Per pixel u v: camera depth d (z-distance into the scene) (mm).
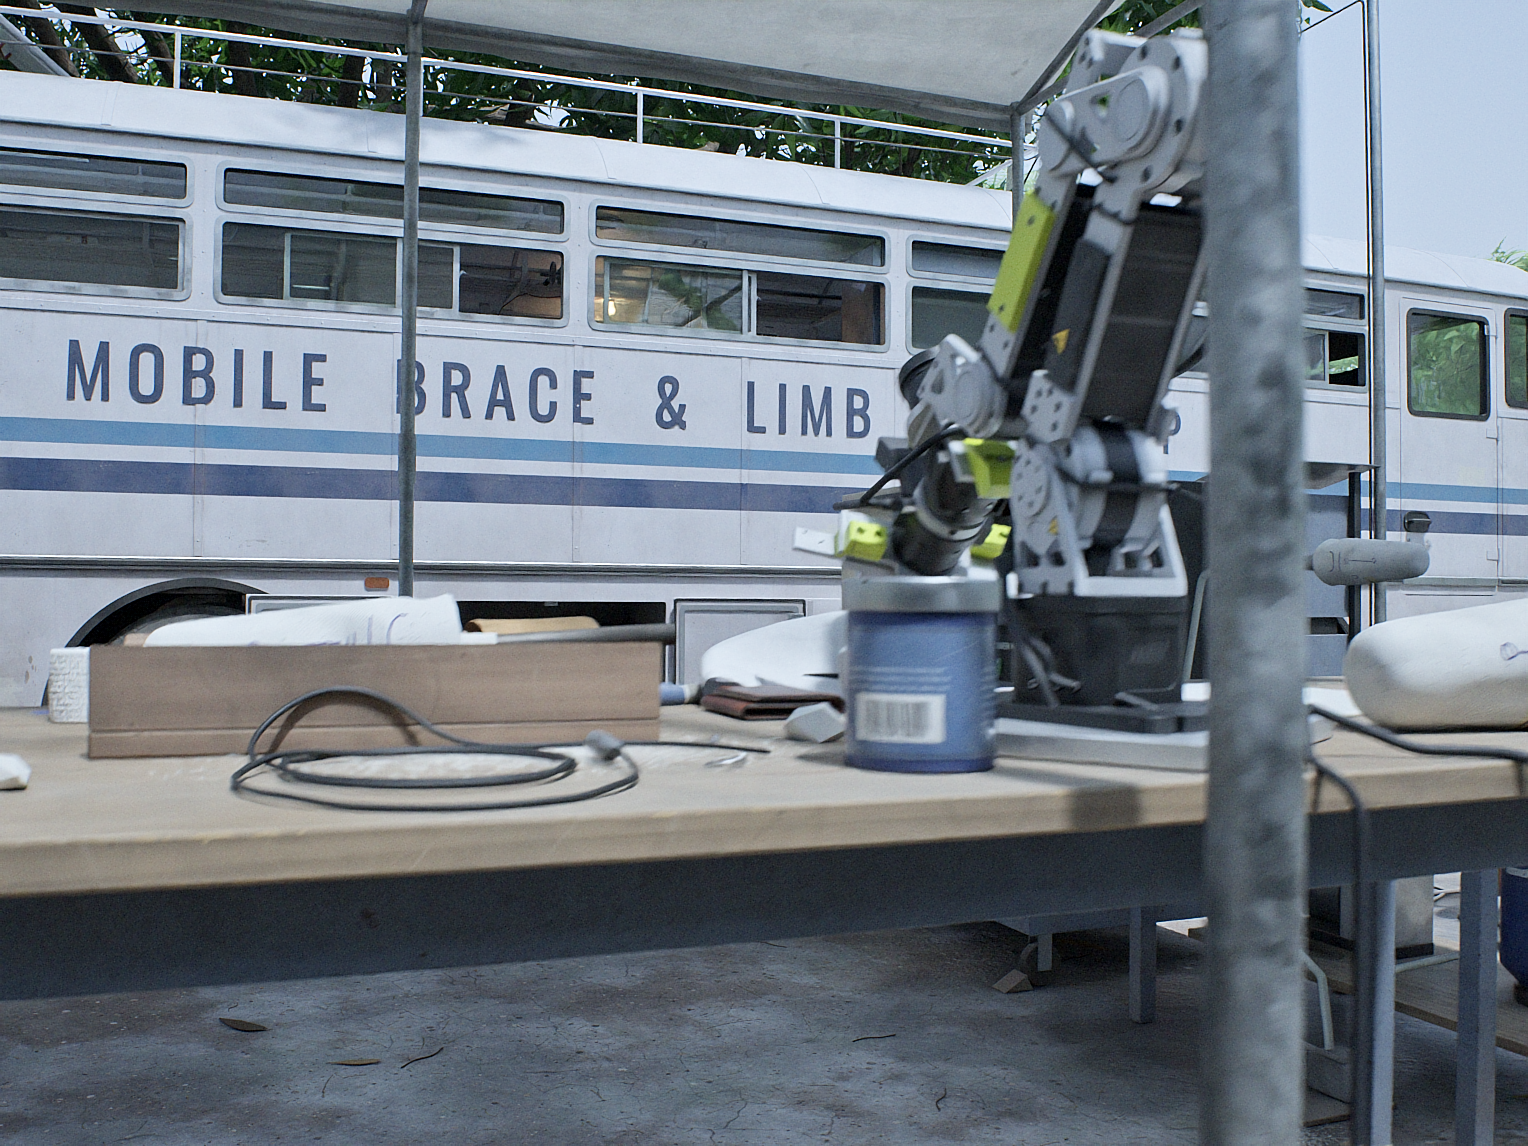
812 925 635
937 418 1002
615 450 5402
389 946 566
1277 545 563
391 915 567
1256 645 564
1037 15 4208
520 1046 2678
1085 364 809
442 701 783
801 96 4408
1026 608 842
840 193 5831
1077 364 811
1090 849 691
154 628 4816
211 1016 2834
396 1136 2212
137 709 724
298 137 5005
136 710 724
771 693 1012
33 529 4648
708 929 617
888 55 4329
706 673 1110
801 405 5691
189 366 4834
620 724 821
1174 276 798
